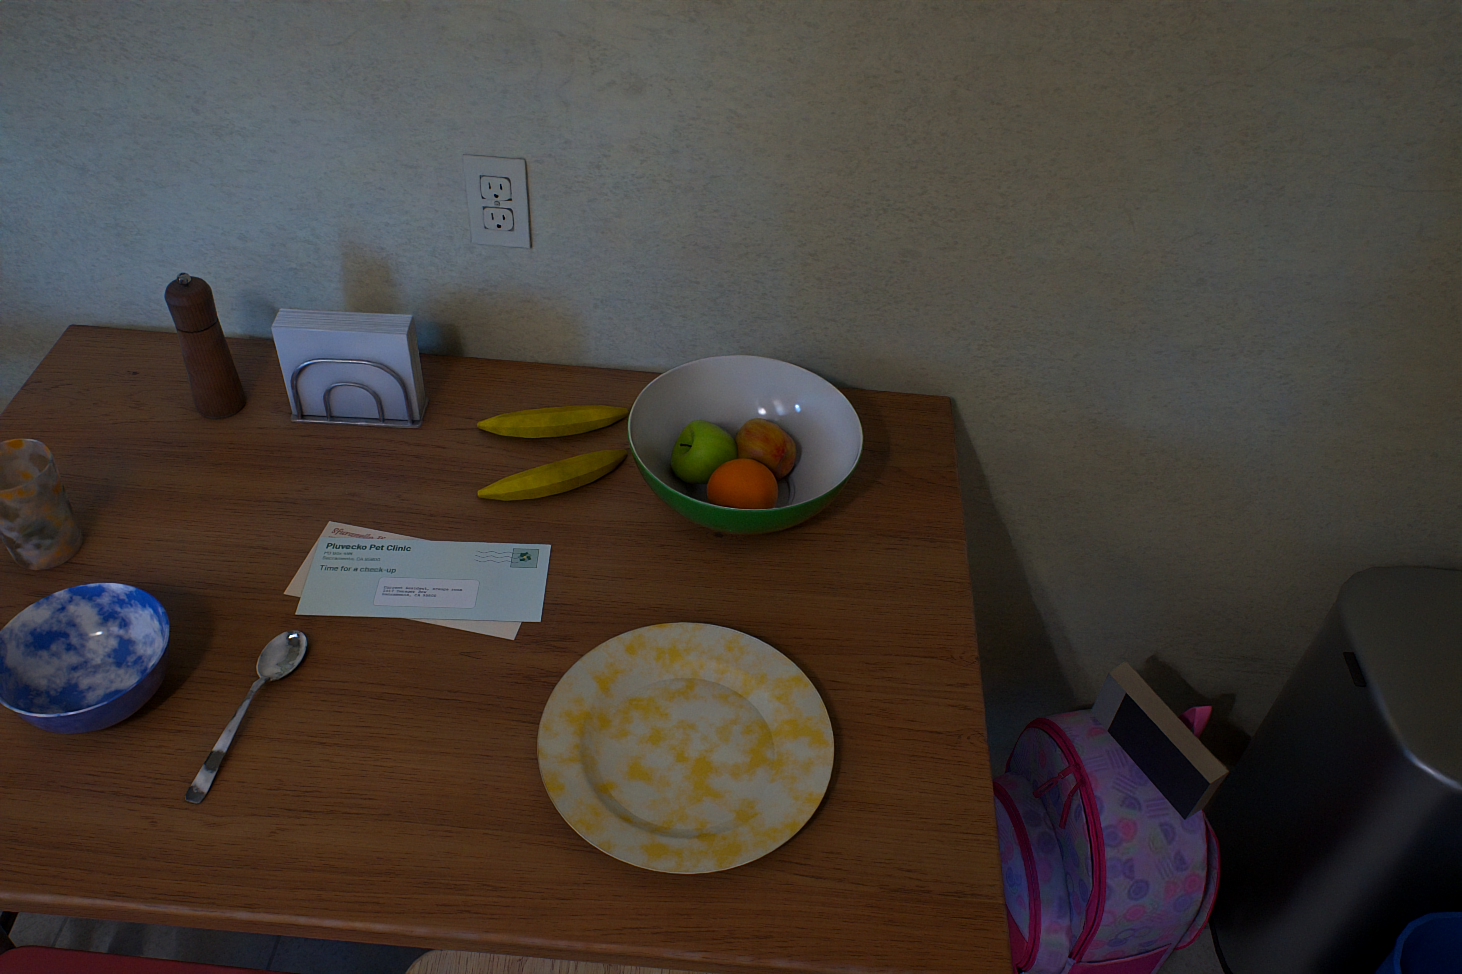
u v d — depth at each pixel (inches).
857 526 52.17
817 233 54.15
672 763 42.89
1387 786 54.69
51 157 54.07
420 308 58.44
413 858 39.97
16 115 52.76
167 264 57.64
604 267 56.13
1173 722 54.99
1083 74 48.37
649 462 51.60
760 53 48.66
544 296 57.48
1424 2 45.61
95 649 44.78
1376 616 58.23
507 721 44.04
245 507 51.11
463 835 40.66
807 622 48.15
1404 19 46.09
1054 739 60.98
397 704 44.33
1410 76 47.56
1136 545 66.21
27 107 52.46
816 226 53.91
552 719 43.17
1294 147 49.89
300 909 38.51
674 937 38.48
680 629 46.41
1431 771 52.43
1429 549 64.97
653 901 39.32
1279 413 59.36
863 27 47.66
